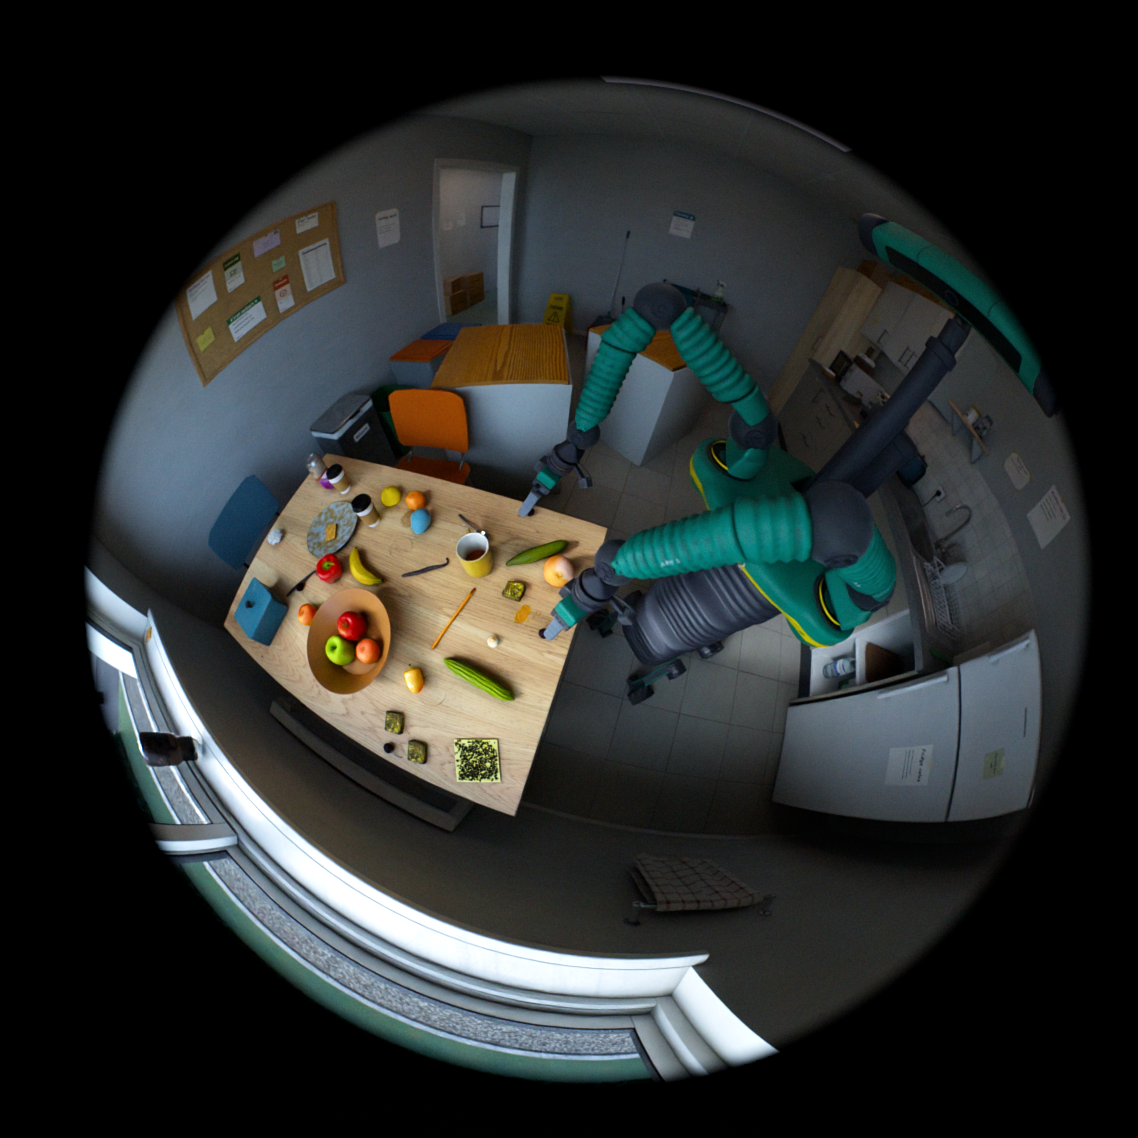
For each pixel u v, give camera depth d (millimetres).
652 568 394
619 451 2076
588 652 1483
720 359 419
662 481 2031
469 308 3251
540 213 1588
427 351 1469
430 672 663
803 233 1052
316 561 720
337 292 796
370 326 1205
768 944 246
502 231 1671
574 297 2544
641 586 1673
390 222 679
